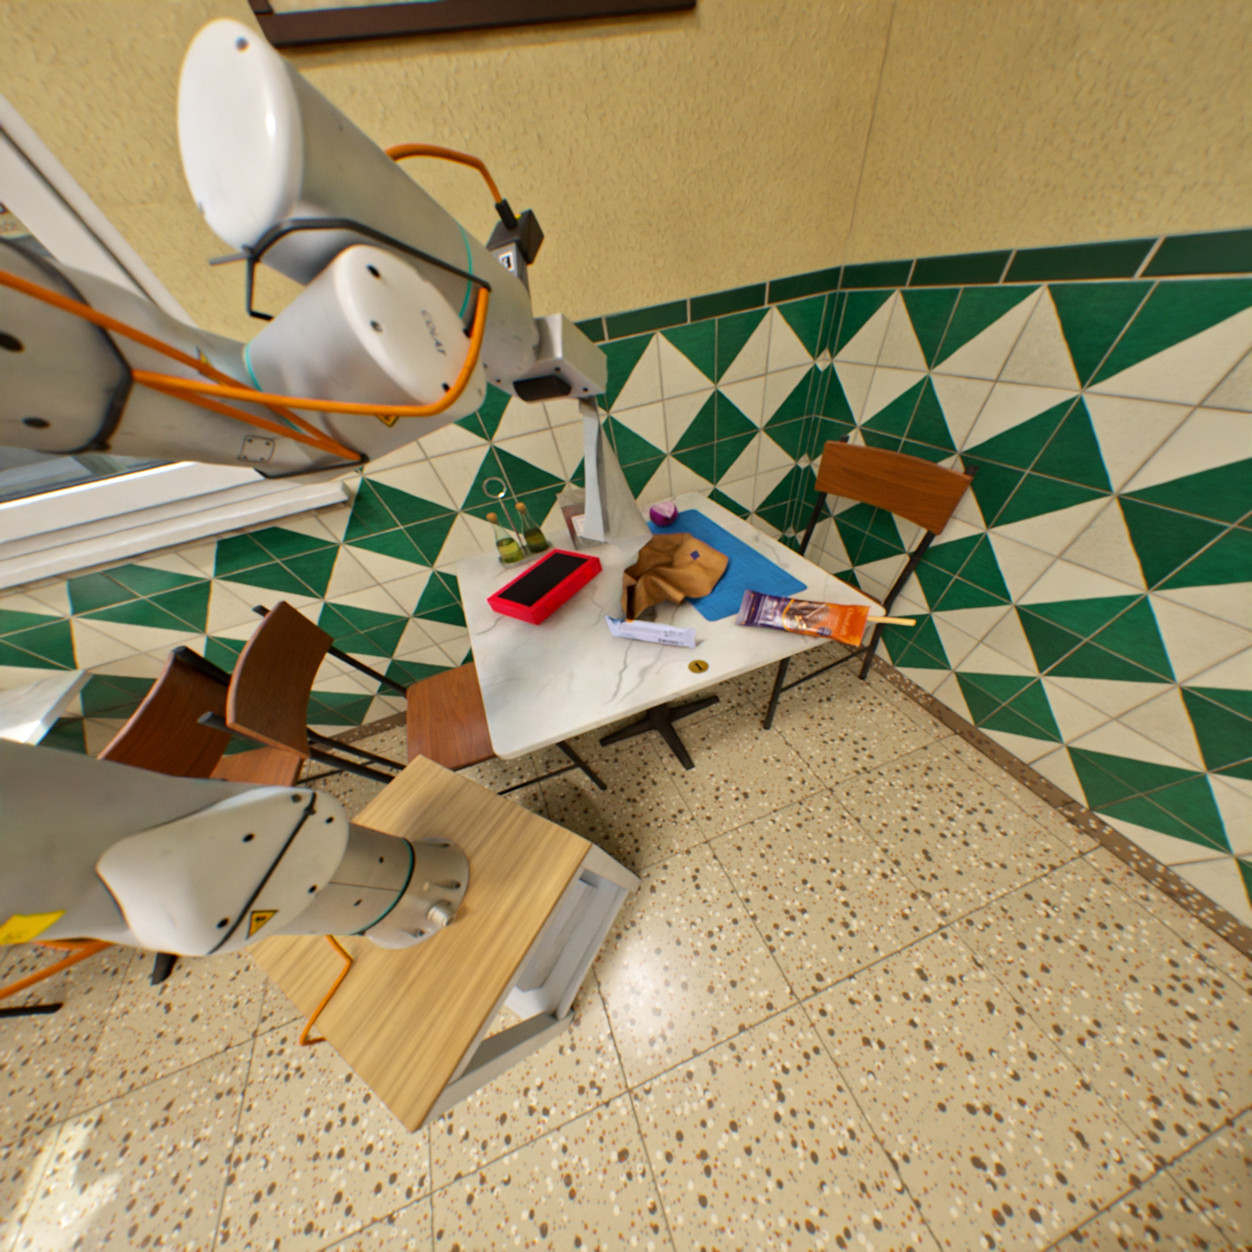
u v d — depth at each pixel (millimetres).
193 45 193
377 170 225
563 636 741
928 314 805
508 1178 731
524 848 601
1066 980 814
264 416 273
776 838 1080
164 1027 966
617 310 828
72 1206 780
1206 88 462
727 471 1216
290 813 285
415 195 246
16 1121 881
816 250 872
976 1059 755
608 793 1239
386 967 516
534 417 921
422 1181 742
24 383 182
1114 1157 660
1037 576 837
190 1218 749
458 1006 478
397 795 696
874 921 924
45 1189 801
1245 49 434
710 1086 777
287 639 803
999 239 668
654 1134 744
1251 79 438
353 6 499
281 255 227
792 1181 687
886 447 1013
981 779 1116
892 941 895
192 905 232
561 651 712
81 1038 973
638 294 820
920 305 810
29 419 191
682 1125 747
